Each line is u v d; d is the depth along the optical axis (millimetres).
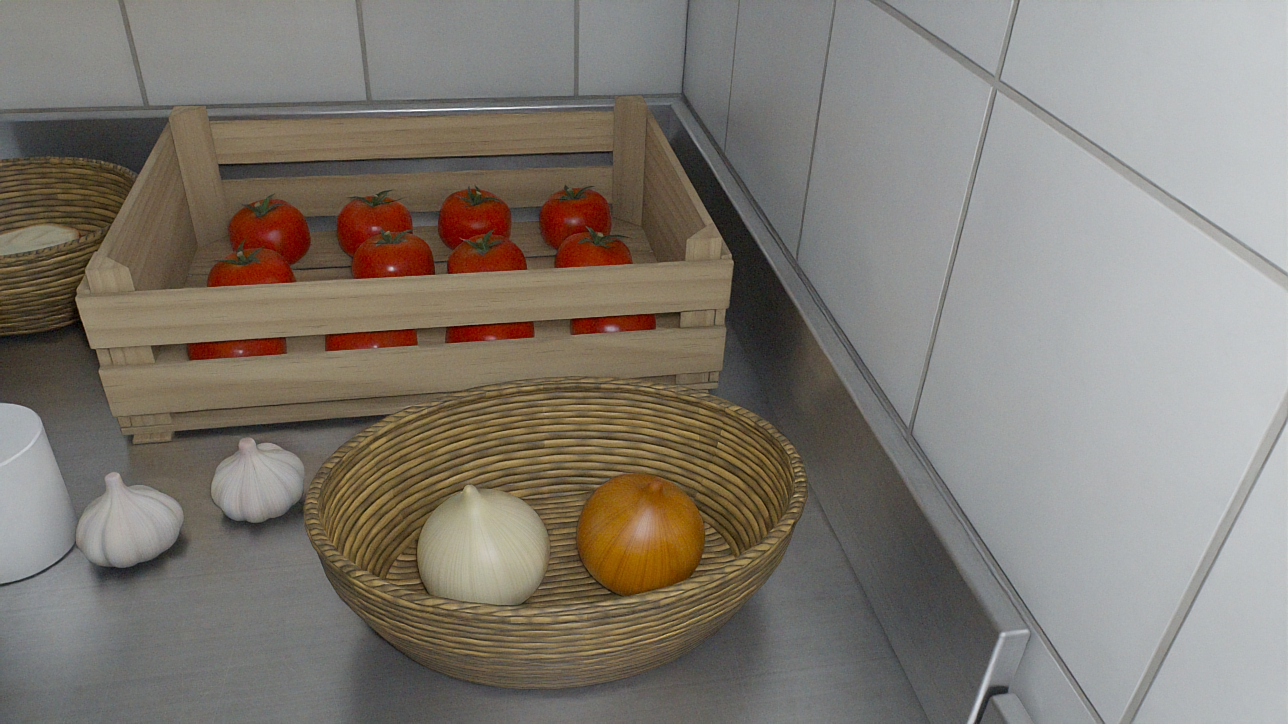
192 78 909
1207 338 330
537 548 540
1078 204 392
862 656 551
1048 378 420
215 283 758
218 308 629
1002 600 455
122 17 870
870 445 564
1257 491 314
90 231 888
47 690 510
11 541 556
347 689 519
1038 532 436
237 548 599
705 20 907
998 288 454
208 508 626
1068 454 410
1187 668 350
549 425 628
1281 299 299
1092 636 403
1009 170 438
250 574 582
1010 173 437
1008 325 448
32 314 755
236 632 546
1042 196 415
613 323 730
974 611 460
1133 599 376
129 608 557
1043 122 411
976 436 483
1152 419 359
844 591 591
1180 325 342
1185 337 340
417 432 590
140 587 570
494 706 514
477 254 796
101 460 660
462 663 494
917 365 539
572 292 672
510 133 907
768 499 587
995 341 459
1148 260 355
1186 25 329
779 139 732
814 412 650
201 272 859
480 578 523
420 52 935
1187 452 343
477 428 613
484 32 936
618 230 950
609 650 486
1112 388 380
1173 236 342
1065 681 424
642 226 954
